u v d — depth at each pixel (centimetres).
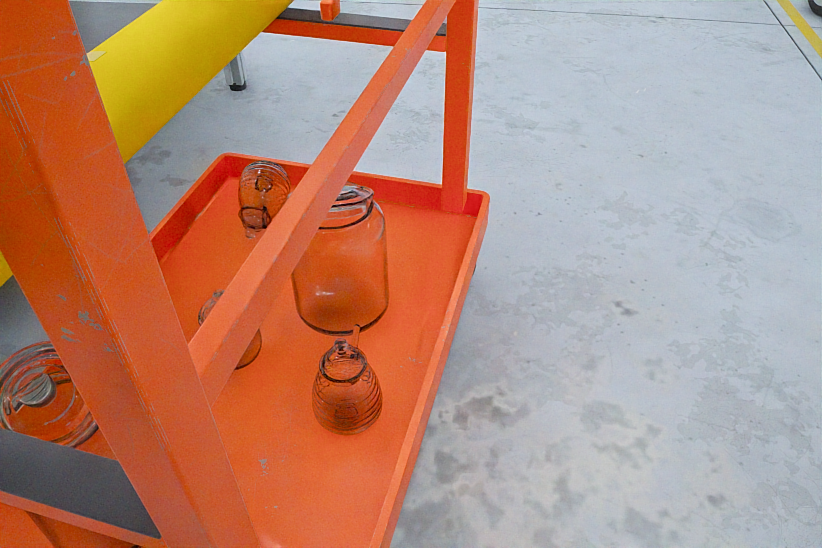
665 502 98.5
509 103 188.9
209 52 79.8
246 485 86.0
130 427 32.1
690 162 166.6
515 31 226.6
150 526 41.8
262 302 43.3
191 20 78.2
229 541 42.2
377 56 211.9
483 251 141.1
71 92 22.2
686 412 110.5
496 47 216.9
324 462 88.5
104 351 27.9
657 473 102.1
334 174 52.5
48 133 21.5
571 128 178.7
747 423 108.8
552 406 111.5
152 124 71.3
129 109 67.2
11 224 23.8
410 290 113.0
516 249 141.6
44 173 21.7
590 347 121.2
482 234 121.6
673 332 123.9
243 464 88.3
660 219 149.3
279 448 90.1
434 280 114.8
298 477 86.9
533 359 119.1
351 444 90.6
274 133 176.9
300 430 92.3
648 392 113.6
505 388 114.4
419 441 89.7
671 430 107.9
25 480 44.1
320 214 51.0
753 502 98.3
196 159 167.7
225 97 191.9
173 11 77.7
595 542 94.0
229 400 96.0
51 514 44.4
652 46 218.1
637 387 114.4
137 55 70.3
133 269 27.4
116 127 65.5
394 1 247.3
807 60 212.3
